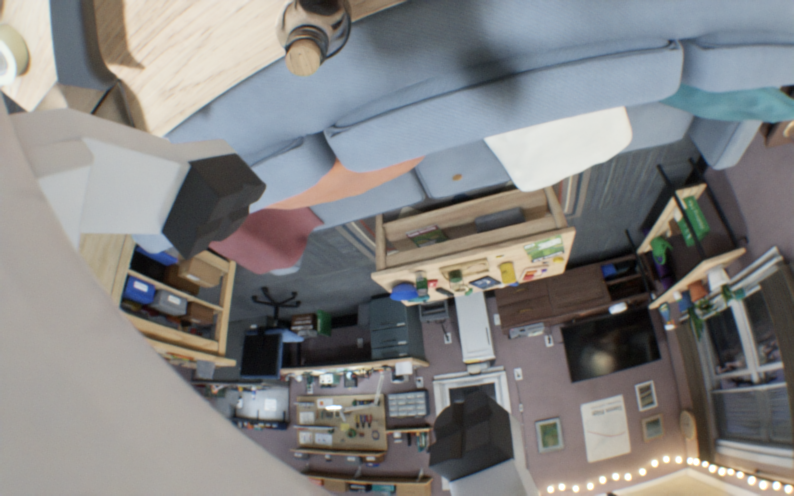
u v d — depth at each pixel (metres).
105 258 1.339
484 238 1.619
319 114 0.398
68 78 0.132
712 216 1.535
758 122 0.540
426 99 0.366
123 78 0.188
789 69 0.199
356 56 0.326
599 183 1.811
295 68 0.122
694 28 0.245
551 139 0.764
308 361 3.934
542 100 0.341
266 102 0.369
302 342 4.090
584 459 2.342
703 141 0.784
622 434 2.291
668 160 1.582
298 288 3.070
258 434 3.727
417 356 3.117
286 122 0.403
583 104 0.339
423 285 1.640
